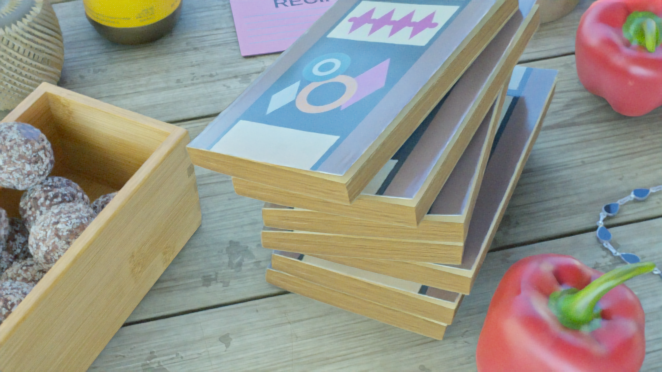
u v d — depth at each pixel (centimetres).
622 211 62.0
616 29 65.2
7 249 54.8
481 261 53.0
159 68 72.8
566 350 46.4
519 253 59.6
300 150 49.4
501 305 48.7
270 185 50.8
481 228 53.0
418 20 55.8
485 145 52.5
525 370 47.5
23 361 48.2
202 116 69.2
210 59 73.4
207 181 64.5
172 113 69.3
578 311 48.5
